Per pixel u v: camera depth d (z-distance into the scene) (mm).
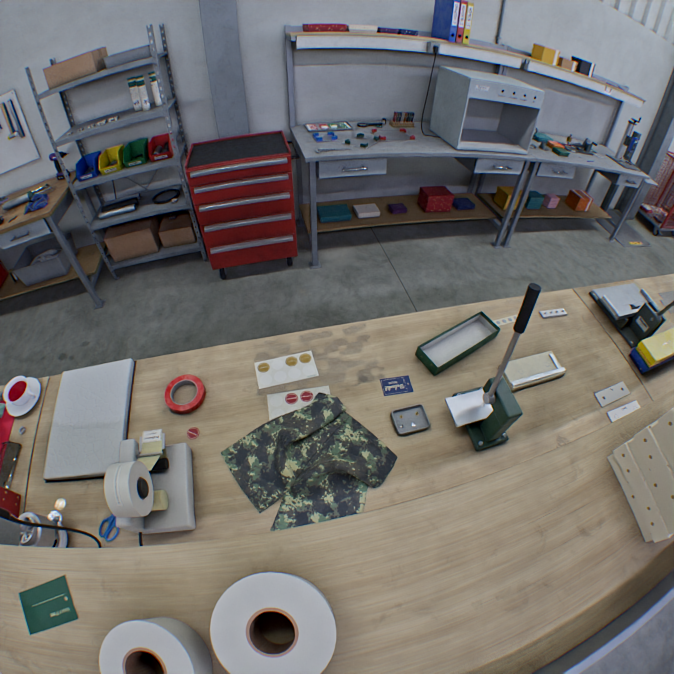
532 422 849
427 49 1762
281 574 263
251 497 741
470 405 834
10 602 240
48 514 668
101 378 912
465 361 981
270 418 870
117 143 2091
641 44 1811
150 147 1961
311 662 214
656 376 926
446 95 1969
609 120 2571
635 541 291
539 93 1754
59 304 2425
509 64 1875
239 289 2476
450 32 1664
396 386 930
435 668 239
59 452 758
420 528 334
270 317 2301
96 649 232
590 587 268
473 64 2124
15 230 1692
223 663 209
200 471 777
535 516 331
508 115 2183
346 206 2697
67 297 2475
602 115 2524
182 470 728
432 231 2966
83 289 2530
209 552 316
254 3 1580
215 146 2009
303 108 2267
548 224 3182
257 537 329
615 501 328
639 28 1677
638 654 883
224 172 1854
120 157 1944
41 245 2356
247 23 1683
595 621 241
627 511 317
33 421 832
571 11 1674
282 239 2297
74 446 773
